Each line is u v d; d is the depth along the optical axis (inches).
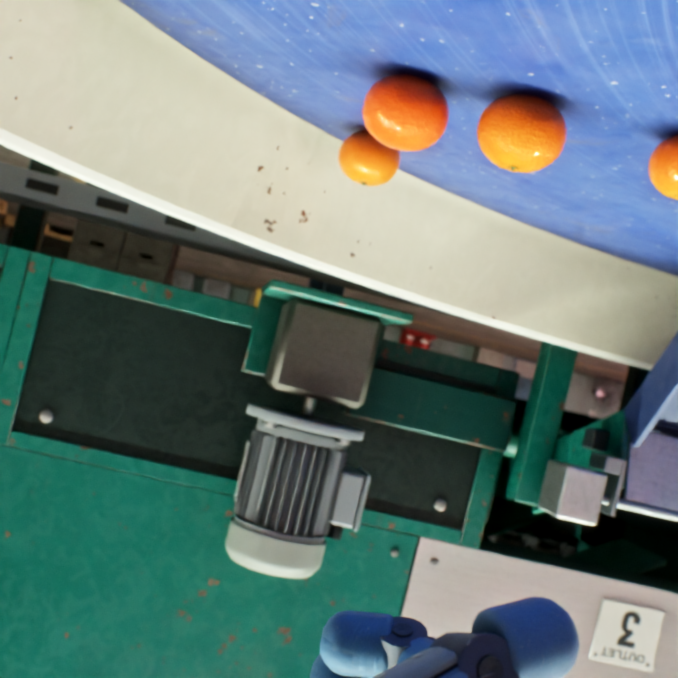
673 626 54.05
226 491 50.22
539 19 20.84
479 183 37.35
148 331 49.67
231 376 50.34
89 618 49.27
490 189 37.91
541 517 75.86
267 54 27.79
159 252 227.09
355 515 46.28
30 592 48.82
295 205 35.92
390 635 8.54
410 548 51.73
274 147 34.00
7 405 48.52
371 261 39.61
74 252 224.04
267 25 25.36
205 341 50.11
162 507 49.74
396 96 25.69
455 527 52.25
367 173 32.89
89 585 49.25
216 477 50.14
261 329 49.99
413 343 620.66
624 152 28.87
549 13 20.41
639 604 53.73
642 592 53.75
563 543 84.93
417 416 50.44
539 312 45.21
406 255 40.56
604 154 29.57
